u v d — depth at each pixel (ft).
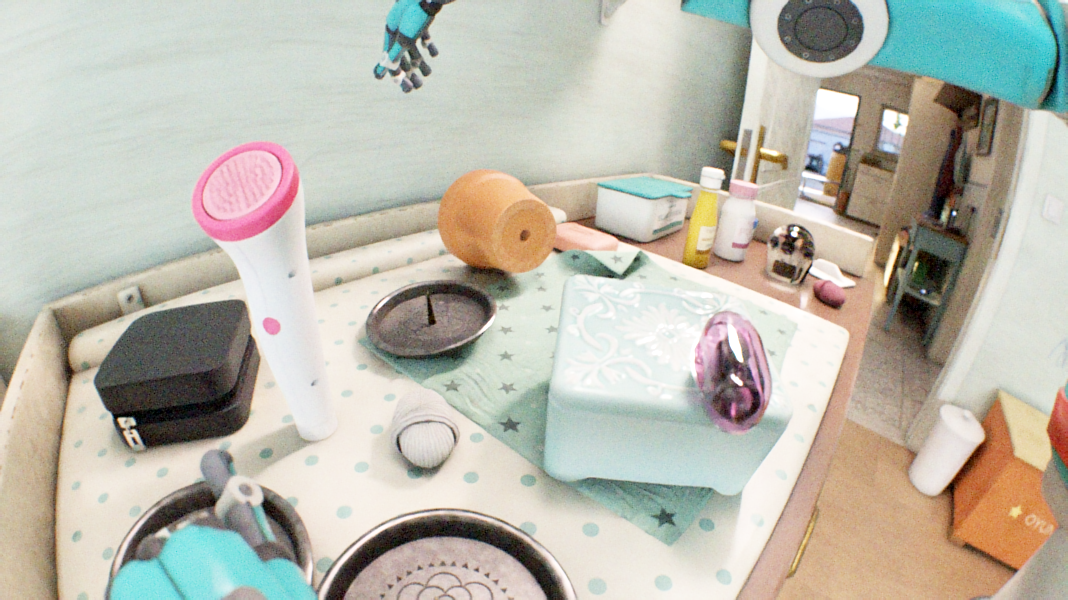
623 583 0.567
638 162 2.956
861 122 18.240
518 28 1.796
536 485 0.734
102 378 0.590
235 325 0.810
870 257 13.266
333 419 0.796
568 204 2.435
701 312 0.828
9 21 0.388
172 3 0.814
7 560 0.244
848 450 4.685
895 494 3.950
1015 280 3.143
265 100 1.188
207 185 0.487
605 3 2.080
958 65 0.479
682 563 0.596
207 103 1.049
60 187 0.768
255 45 1.079
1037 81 0.364
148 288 1.050
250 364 0.873
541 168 2.285
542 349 1.131
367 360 1.030
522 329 1.216
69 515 0.462
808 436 0.869
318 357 0.705
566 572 0.583
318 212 1.499
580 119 2.352
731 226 2.072
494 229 1.257
